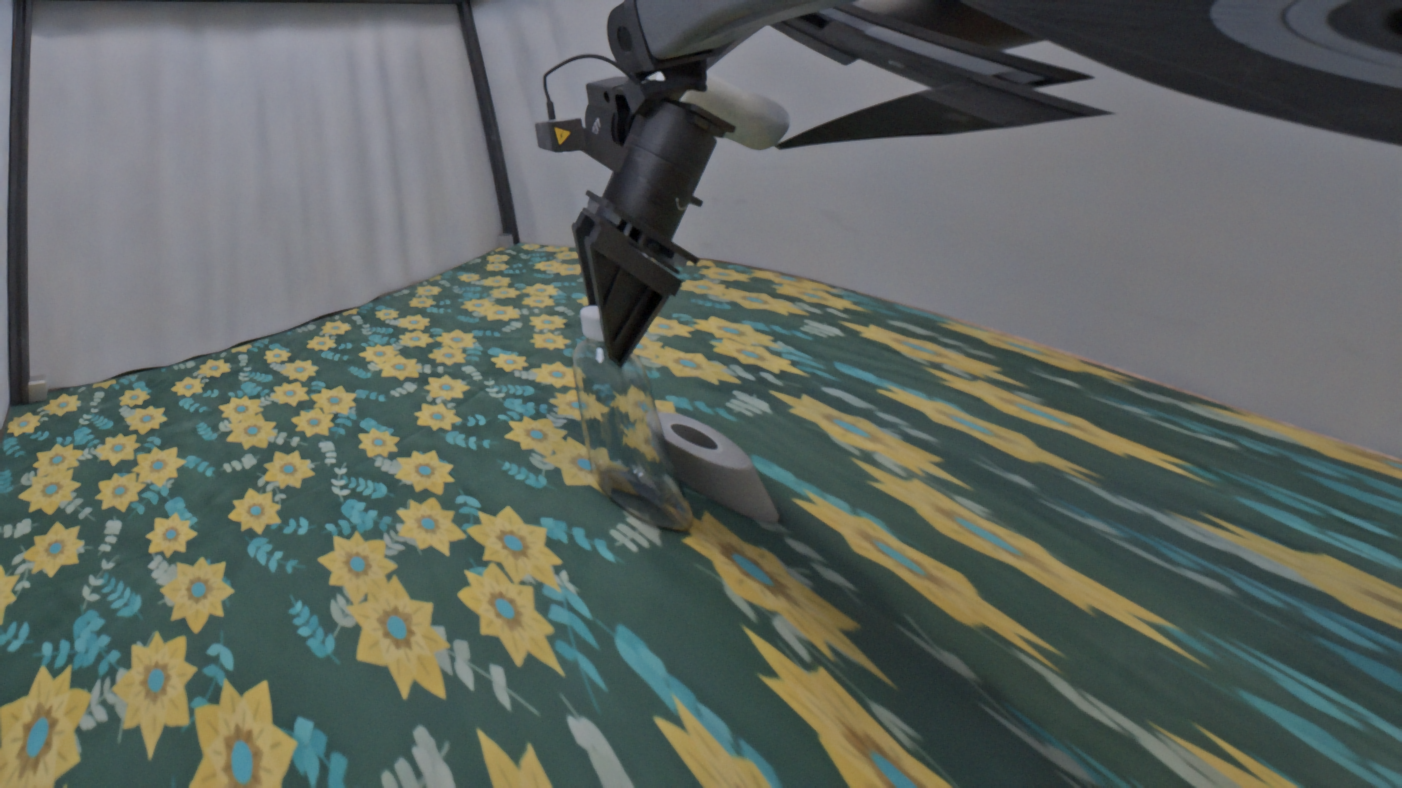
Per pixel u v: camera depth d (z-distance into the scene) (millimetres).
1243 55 118
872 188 475
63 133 747
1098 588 258
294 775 177
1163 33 122
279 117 893
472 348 562
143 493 390
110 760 187
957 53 267
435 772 174
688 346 420
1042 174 416
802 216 514
